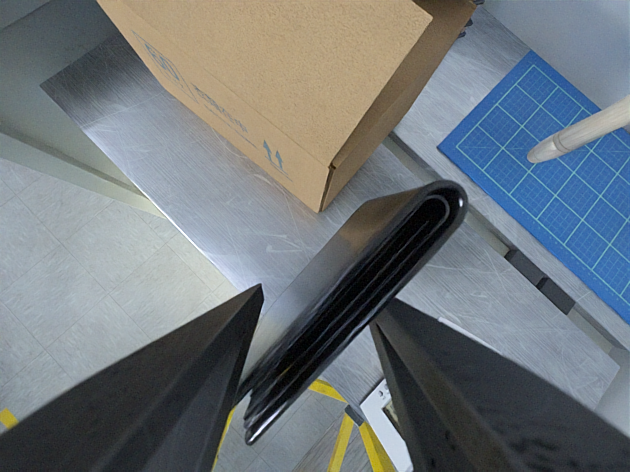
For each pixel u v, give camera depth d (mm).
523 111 335
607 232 316
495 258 301
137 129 292
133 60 305
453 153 317
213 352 58
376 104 172
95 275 979
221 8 151
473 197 312
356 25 134
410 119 323
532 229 308
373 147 270
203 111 263
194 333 60
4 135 348
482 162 318
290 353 94
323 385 853
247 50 154
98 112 292
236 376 74
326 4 136
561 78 349
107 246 999
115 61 303
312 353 79
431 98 330
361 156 235
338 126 151
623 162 334
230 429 930
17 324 930
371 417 241
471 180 315
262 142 211
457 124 327
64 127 431
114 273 985
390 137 330
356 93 143
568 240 310
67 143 453
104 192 545
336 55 141
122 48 307
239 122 209
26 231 984
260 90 158
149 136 292
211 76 169
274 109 159
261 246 282
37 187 1014
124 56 305
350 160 193
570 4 314
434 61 204
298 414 956
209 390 66
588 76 349
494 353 50
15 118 374
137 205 654
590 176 327
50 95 290
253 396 95
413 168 329
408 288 287
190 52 164
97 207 1020
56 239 988
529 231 309
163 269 1002
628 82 326
